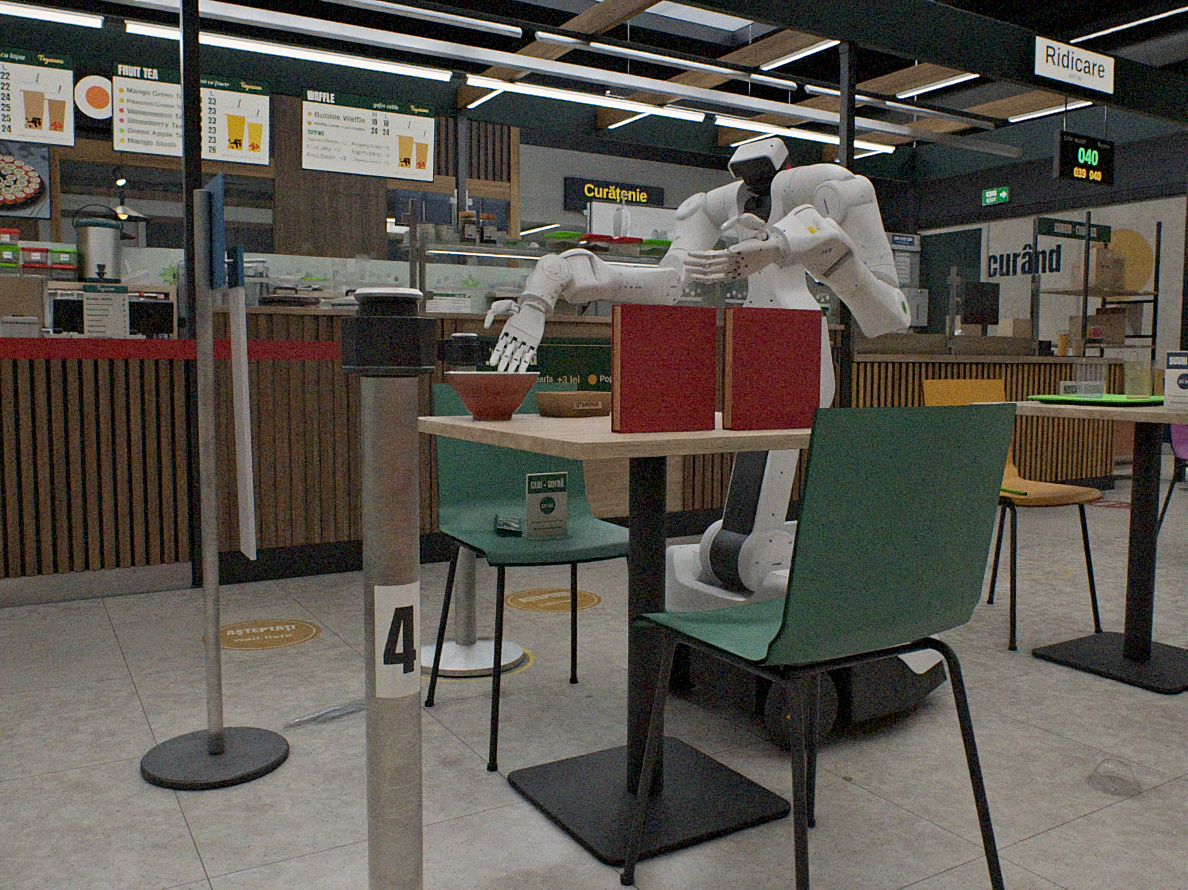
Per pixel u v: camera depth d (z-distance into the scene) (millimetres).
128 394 3530
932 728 2298
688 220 2450
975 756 1454
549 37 5183
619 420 1589
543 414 2066
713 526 2400
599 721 2338
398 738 1043
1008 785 1985
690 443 1499
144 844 1722
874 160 8920
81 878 1604
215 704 2066
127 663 2752
